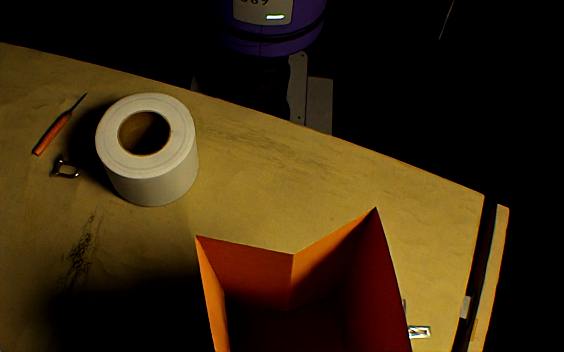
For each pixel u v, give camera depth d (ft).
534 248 5.217
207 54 6.406
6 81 3.125
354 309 2.090
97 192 2.795
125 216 2.735
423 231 2.582
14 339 2.548
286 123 2.856
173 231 2.686
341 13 5.604
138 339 2.508
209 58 6.381
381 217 2.625
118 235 2.701
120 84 3.033
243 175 2.765
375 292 1.657
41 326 2.562
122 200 2.768
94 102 3.002
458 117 5.860
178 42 6.512
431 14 4.978
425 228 2.586
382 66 6.055
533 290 5.055
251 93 4.433
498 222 2.607
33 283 2.644
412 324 2.423
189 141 2.456
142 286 2.598
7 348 2.534
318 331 2.450
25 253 2.705
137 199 2.657
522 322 4.950
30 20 6.905
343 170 2.732
